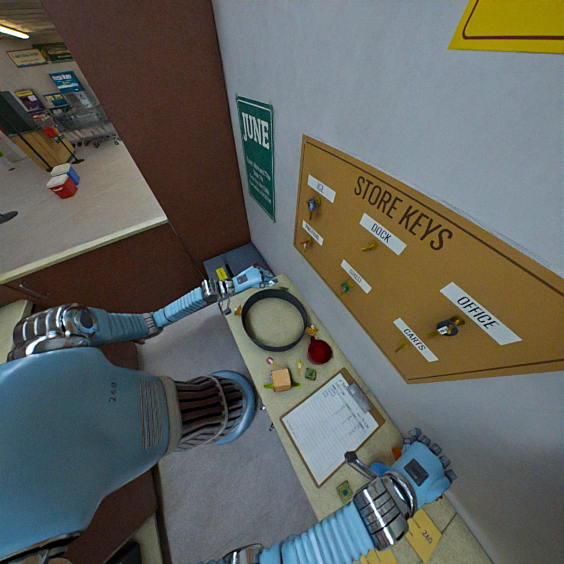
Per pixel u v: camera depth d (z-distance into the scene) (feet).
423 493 0.913
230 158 2.652
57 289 2.663
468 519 1.290
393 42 0.588
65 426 0.681
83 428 0.745
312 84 0.985
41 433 0.600
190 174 2.533
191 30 1.501
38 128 11.756
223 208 3.264
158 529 2.959
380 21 0.587
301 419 1.825
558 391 0.572
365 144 0.888
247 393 3.781
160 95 1.747
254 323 2.483
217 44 1.658
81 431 0.730
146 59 1.505
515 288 0.554
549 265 0.475
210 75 1.823
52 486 0.557
